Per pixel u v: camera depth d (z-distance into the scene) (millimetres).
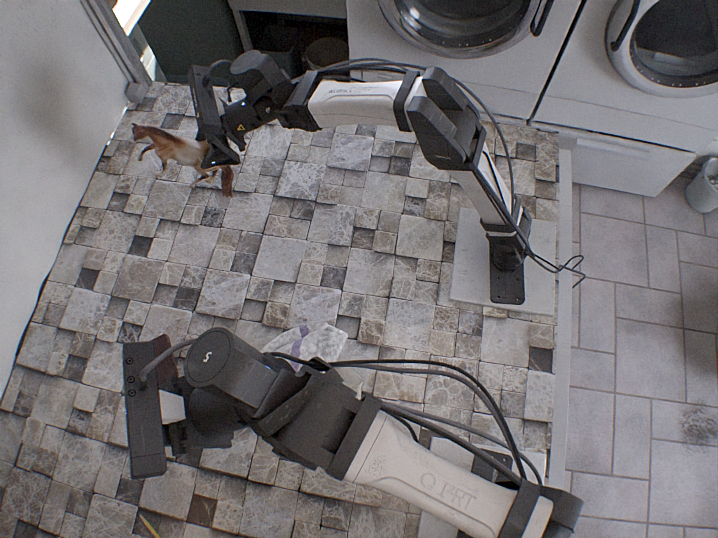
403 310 925
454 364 882
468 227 980
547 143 1076
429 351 892
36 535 762
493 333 903
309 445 379
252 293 944
